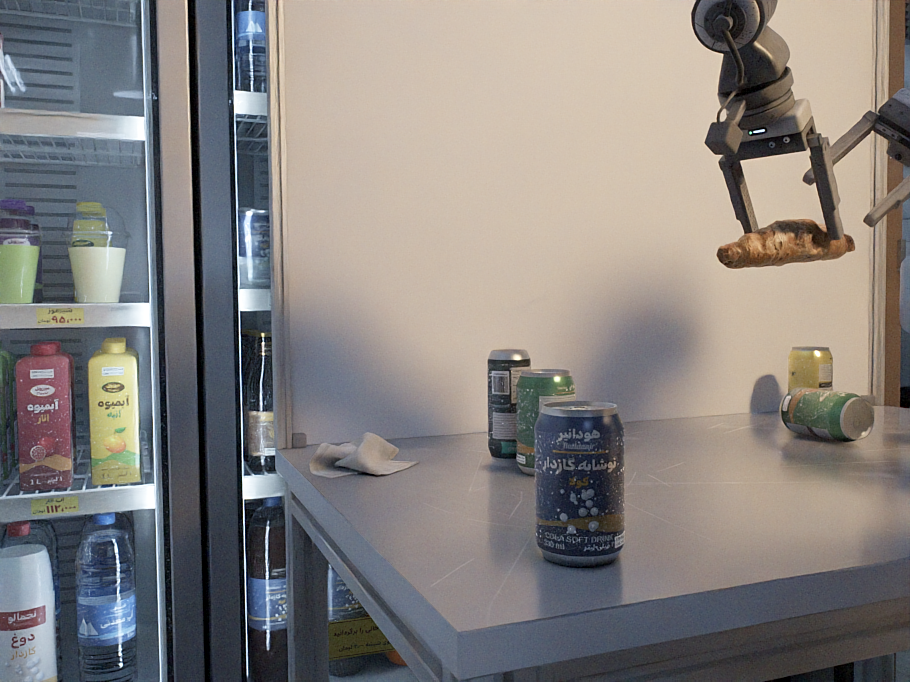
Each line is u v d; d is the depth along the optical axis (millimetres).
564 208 1260
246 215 1285
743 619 560
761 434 1180
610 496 594
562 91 1251
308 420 1131
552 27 1241
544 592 549
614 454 595
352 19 1131
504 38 1214
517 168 1229
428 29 1171
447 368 1201
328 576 1403
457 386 1208
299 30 1106
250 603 1373
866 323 1491
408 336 1178
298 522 1074
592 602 529
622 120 1291
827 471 923
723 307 1375
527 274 1242
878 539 661
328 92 1123
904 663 2128
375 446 973
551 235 1254
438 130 1182
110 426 1252
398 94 1159
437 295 1191
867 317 1491
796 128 789
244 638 1231
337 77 1127
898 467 941
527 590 553
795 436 1160
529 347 1248
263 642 1363
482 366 1221
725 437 1158
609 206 1289
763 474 911
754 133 814
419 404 1188
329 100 1124
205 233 1177
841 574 591
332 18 1121
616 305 1300
